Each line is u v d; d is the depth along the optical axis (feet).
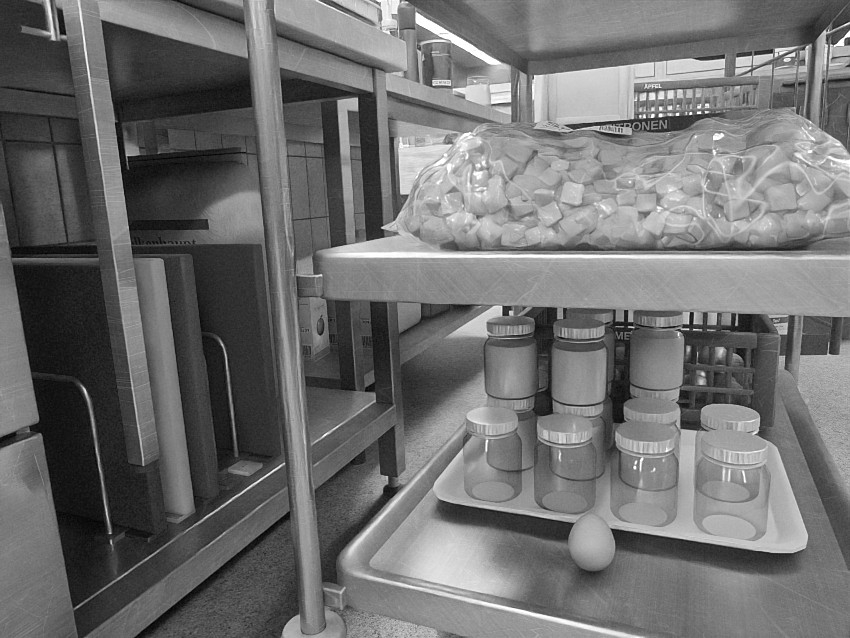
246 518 2.628
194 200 3.540
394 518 2.359
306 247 7.057
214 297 3.089
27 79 3.456
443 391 6.237
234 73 3.558
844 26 4.420
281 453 3.258
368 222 3.768
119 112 4.360
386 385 3.950
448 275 1.658
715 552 2.086
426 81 6.272
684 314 4.849
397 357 3.977
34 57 2.959
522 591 1.930
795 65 13.036
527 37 3.458
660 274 1.449
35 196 4.126
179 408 2.537
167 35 2.182
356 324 4.447
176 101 4.171
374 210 3.736
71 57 1.662
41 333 2.481
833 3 2.967
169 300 2.590
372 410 3.848
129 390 1.832
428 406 5.823
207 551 2.417
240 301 3.030
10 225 3.982
